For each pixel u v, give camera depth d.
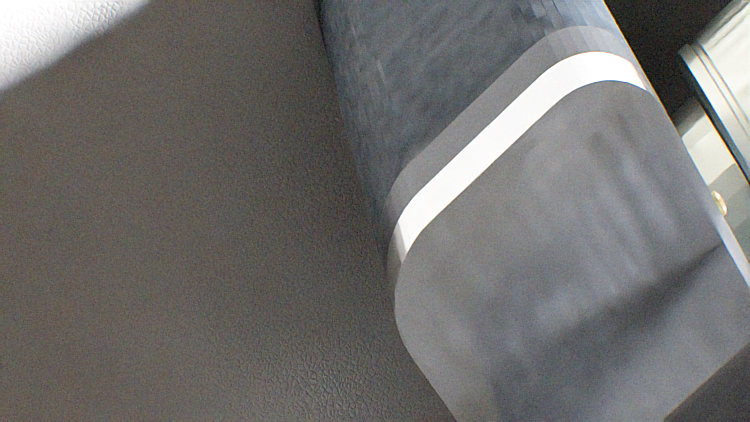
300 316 0.244
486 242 0.166
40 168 0.225
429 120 0.174
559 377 0.175
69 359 0.240
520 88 0.166
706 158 0.200
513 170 0.163
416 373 0.253
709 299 0.168
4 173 0.225
